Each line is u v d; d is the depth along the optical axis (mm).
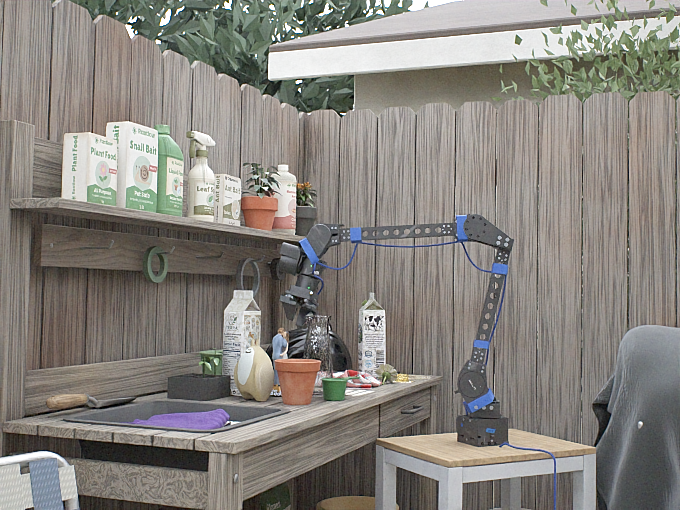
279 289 3090
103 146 1880
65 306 2027
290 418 1842
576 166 2922
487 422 2179
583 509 2164
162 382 2288
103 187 1879
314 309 2282
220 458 1552
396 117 3161
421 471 2075
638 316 2825
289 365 2041
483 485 2978
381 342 2617
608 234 2873
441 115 3099
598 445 2293
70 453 2042
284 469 1779
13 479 1410
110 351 2183
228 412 1996
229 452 1543
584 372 2877
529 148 2980
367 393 2314
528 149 2981
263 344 2867
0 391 1736
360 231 2265
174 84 2461
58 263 1914
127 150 1965
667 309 2795
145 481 1631
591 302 2881
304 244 2247
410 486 3074
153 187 2059
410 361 3094
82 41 2085
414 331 3093
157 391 2266
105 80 2166
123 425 1692
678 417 2094
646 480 2152
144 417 2000
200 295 2587
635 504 2154
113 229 2195
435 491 2822
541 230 2953
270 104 3024
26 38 1911
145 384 2216
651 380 2185
